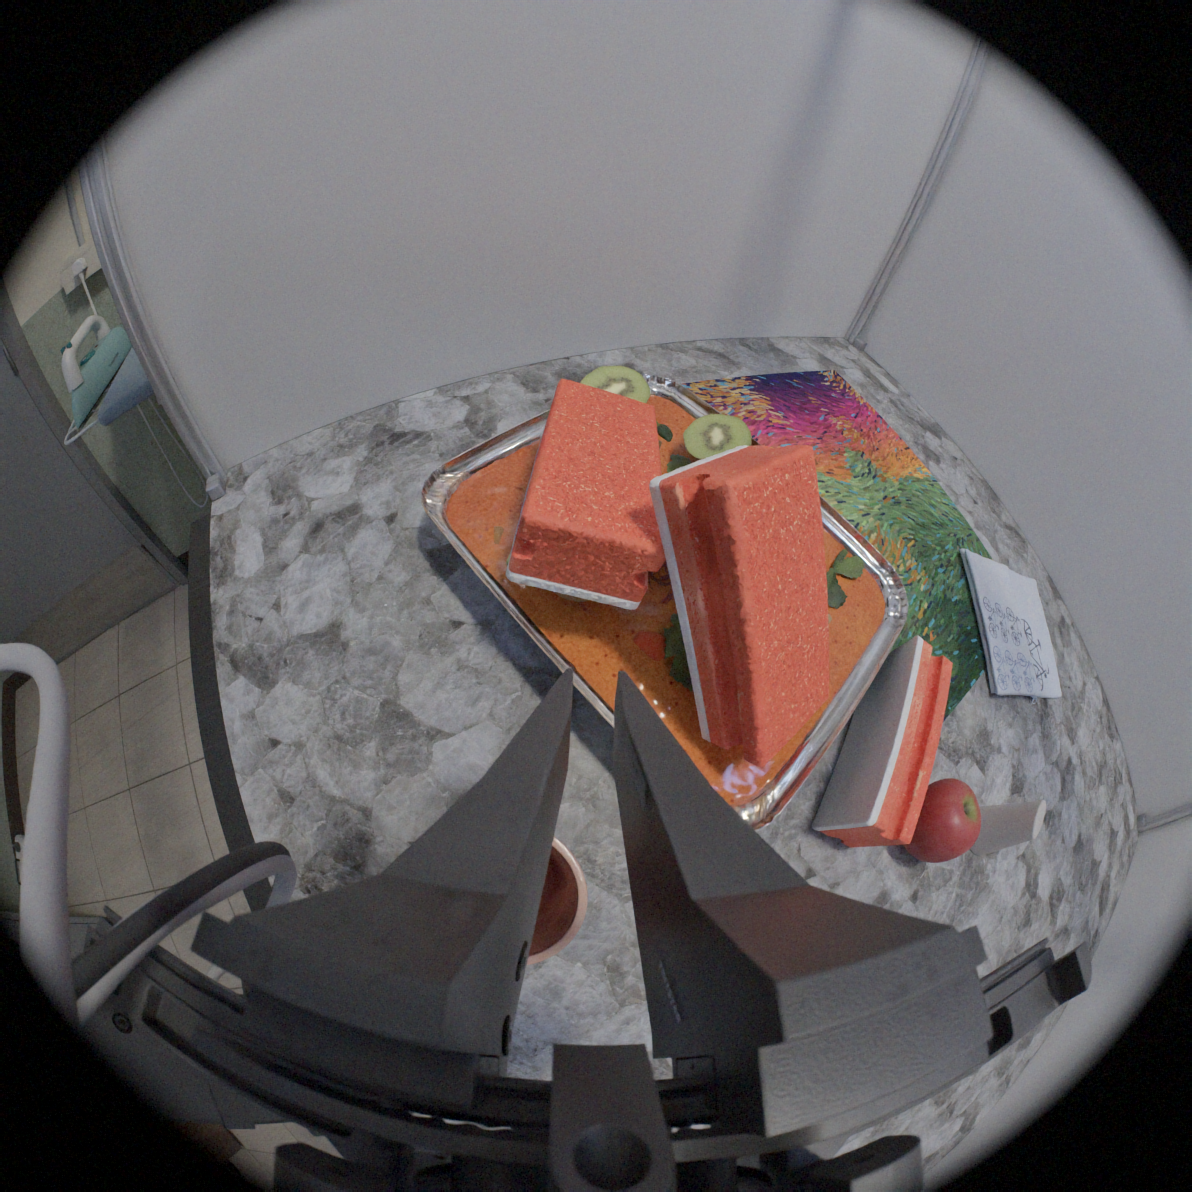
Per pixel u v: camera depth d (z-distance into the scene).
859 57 0.154
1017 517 0.509
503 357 0.447
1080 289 0.235
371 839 0.243
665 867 0.058
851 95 0.215
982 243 0.341
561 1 0.105
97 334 0.349
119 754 0.810
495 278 0.356
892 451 0.510
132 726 0.867
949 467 0.531
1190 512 0.189
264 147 0.132
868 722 0.296
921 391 0.593
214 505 0.337
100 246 0.087
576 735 0.297
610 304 0.444
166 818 0.783
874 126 0.258
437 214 0.269
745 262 0.450
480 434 0.411
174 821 0.788
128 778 0.789
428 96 0.163
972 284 0.401
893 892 0.259
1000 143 0.183
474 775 0.275
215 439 0.322
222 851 0.799
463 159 0.231
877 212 0.406
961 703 0.347
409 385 0.417
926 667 0.276
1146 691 0.305
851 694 0.280
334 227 0.231
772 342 0.591
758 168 0.320
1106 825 0.286
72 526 0.634
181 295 0.189
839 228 0.427
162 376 0.219
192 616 0.288
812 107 0.238
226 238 0.178
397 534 0.349
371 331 0.339
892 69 0.159
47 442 0.425
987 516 0.498
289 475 0.363
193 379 0.257
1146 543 0.283
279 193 0.176
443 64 0.139
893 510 0.452
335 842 0.237
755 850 0.054
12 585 0.504
